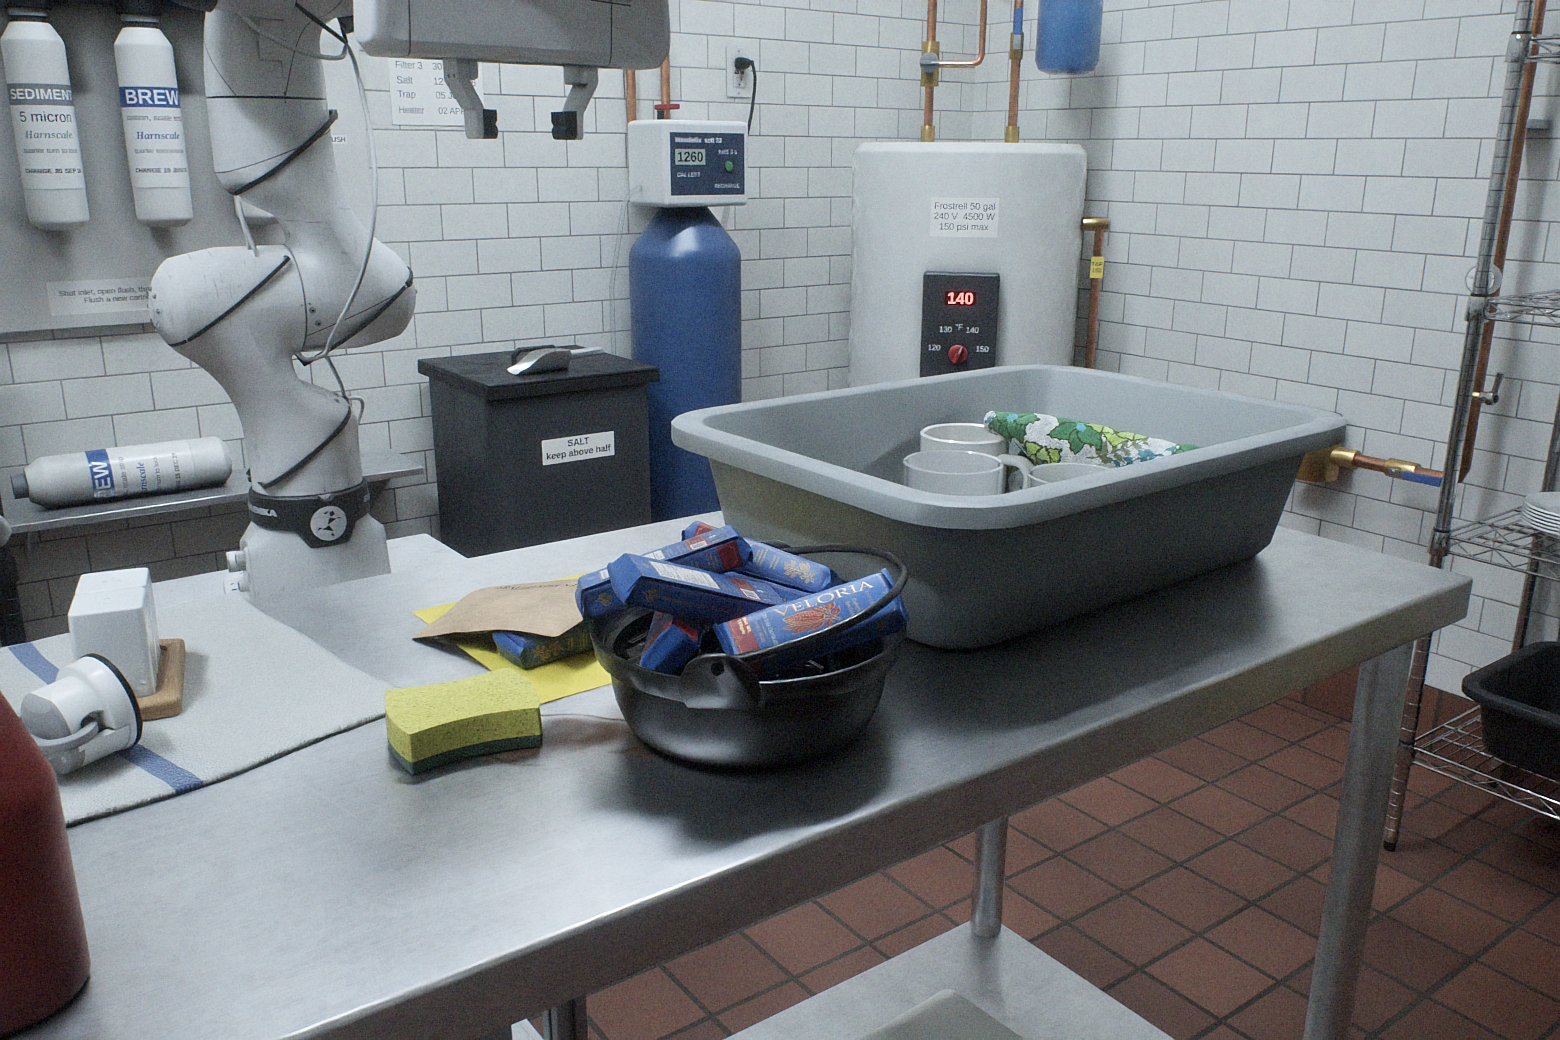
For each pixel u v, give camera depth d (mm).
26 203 2099
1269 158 2731
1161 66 2914
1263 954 1980
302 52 1119
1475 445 2472
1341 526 2736
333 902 599
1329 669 961
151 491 2269
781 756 718
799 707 706
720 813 684
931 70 2865
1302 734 2740
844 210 3239
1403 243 2522
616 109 2790
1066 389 1332
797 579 816
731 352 2786
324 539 1269
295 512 1253
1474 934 2032
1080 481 875
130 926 579
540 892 609
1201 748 2672
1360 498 2689
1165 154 2946
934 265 2779
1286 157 2698
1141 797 2466
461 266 2661
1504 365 2402
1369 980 1917
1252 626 962
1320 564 1111
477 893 608
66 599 2351
